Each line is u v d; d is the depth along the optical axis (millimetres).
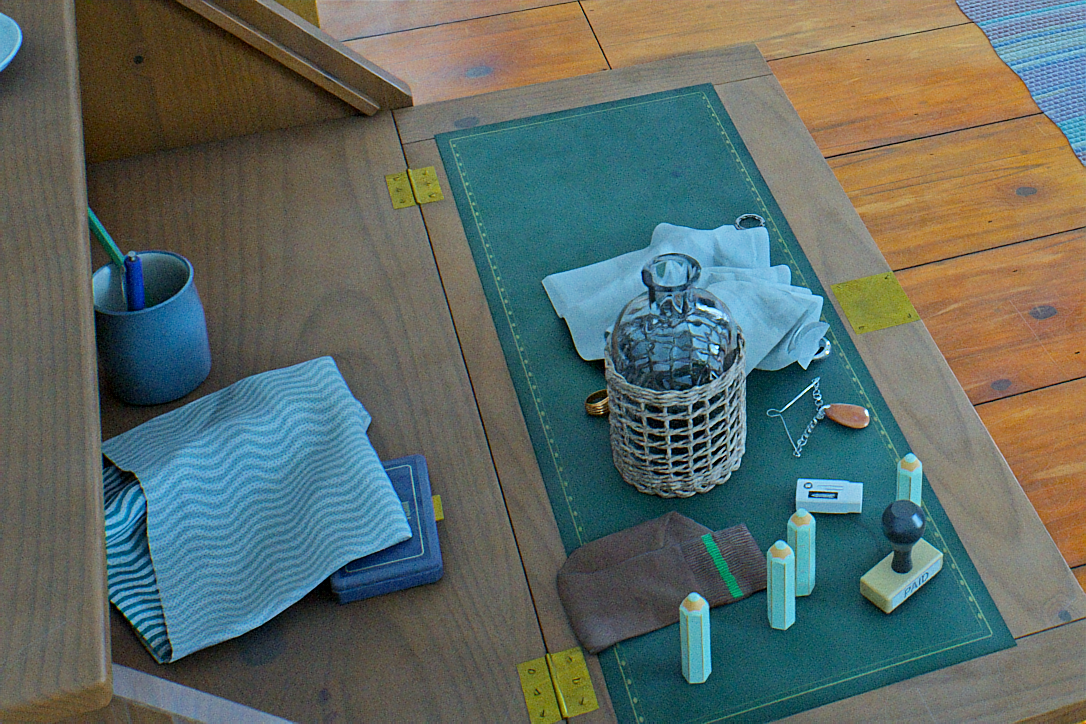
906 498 1225
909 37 3158
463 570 1216
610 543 1227
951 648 1173
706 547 1229
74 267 1028
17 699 801
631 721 1124
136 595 1192
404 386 1354
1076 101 3004
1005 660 1168
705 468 1265
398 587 1198
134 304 1284
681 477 1259
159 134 1574
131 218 1506
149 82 1546
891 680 1152
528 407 1338
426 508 1236
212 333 1397
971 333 2544
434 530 1221
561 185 1553
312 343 1389
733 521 1254
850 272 1471
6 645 823
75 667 813
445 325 1408
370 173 1561
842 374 1374
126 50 1524
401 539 1211
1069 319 2573
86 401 944
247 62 1568
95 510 887
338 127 1614
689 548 1228
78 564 859
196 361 1336
